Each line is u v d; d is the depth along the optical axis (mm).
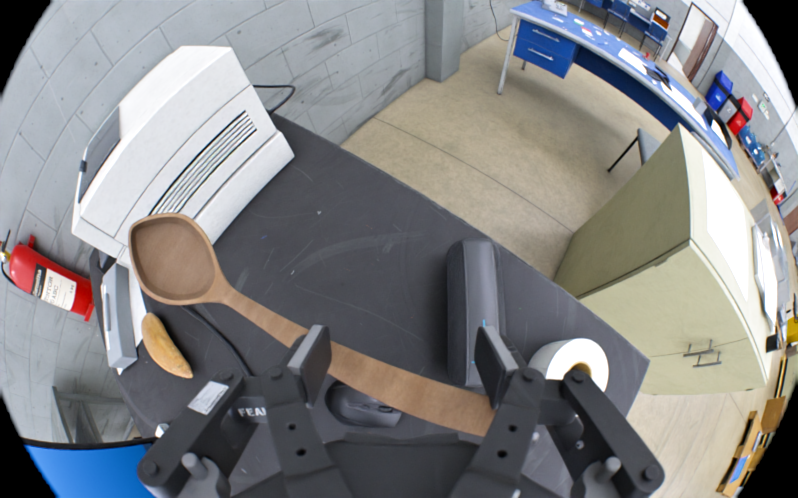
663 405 778
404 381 104
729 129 1817
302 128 513
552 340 318
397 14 1181
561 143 1518
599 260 752
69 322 453
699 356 375
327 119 1377
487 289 284
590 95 1759
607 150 1487
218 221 405
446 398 96
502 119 1622
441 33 1409
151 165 243
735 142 1659
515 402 65
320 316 358
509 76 1847
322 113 1316
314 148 484
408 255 384
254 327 356
